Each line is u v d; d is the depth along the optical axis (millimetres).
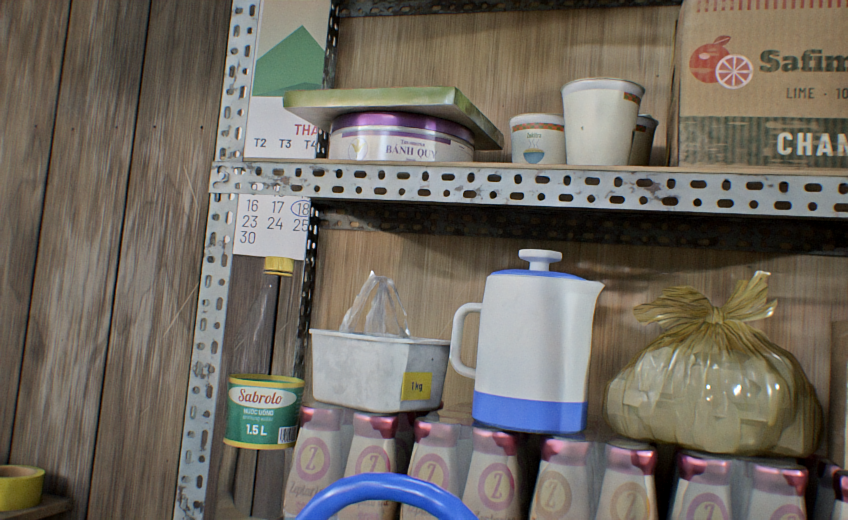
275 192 858
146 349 1243
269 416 860
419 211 1125
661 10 1059
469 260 1097
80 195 1318
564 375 772
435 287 1107
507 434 779
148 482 1213
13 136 1377
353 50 1191
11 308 1333
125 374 1249
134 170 1292
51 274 1316
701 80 771
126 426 1237
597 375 1026
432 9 1160
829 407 773
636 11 1069
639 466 734
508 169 784
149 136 1291
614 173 751
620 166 753
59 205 1329
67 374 1282
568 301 781
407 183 813
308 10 1223
